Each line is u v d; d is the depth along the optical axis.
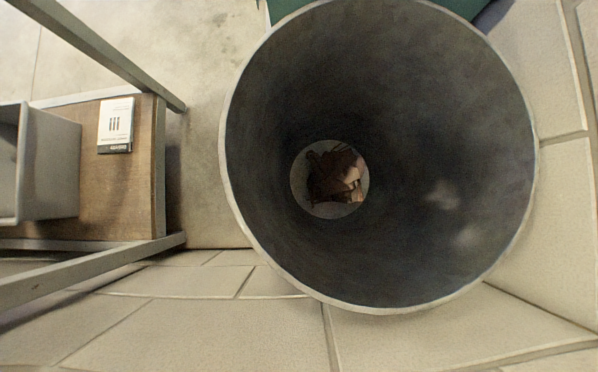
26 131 0.435
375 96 0.454
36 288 0.274
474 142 0.314
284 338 0.267
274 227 0.303
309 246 0.358
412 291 0.238
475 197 0.300
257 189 0.318
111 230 0.589
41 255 0.639
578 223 0.218
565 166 0.233
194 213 0.792
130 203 0.594
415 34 0.277
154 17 0.841
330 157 0.626
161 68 0.826
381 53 0.331
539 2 0.238
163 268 0.558
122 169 0.600
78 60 0.831
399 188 0.551
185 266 0.588
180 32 0.836
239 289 0.428
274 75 0.293
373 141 0.644
